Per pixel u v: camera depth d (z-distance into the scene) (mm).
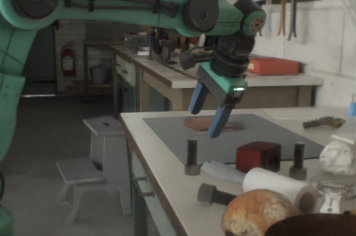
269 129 1238
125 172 2658
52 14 493
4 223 497
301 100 1766
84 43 6385
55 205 2864
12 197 2991
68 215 2605
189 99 1677
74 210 2594
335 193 781
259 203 594
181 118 1374
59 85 7104
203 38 2531
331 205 728
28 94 7050
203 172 892
